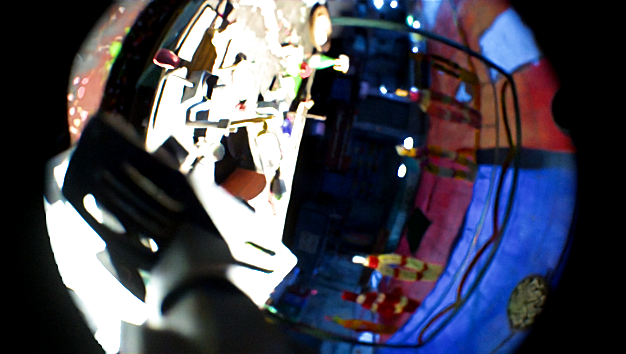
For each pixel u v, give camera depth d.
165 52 0.092
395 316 1.730
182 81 0.176
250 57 0.362
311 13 0.541
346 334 3.396
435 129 2.540
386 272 0.781
